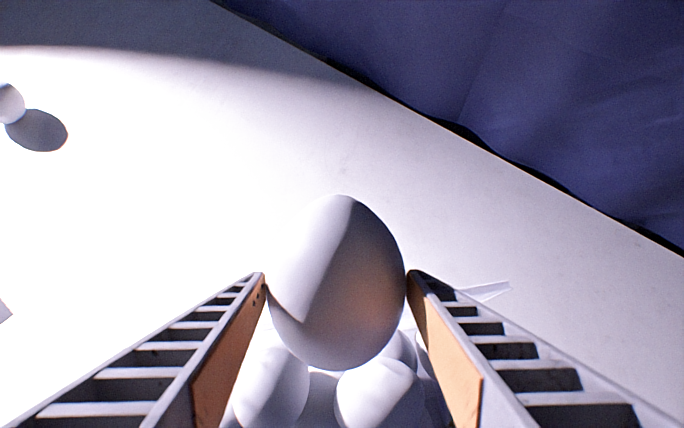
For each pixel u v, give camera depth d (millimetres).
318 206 146
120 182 501
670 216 457
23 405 358
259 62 646
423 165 534
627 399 69
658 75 364
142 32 682
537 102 455
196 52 656
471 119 560
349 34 592
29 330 395
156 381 79
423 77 543
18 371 373
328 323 130
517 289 437
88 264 437
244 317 120
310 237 136
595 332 413
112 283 425
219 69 633
